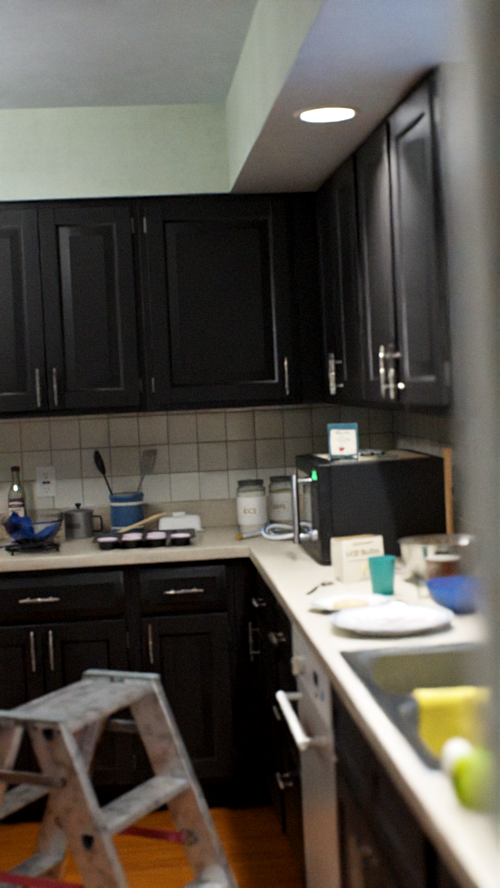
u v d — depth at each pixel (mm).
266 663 4045
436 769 1806
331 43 2539
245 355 4588
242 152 3952
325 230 4302
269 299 4592
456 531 3973
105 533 4578
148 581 4299
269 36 3091
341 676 2400
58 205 4523
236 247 4567
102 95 4295
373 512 3762
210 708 4346
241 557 4343
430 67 2783
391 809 2029
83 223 4515
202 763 4345
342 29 2439
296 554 4043
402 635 2728
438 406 2903
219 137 4508
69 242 4515
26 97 4270
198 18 3429
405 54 2657
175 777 3079
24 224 4496
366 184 3533
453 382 2763
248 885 3749
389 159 3235
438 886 1784
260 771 4384
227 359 4583
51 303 4518
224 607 4334
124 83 4137
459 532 3936
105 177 4480
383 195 3324
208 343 4575
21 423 4849
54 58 3777
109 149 4477
